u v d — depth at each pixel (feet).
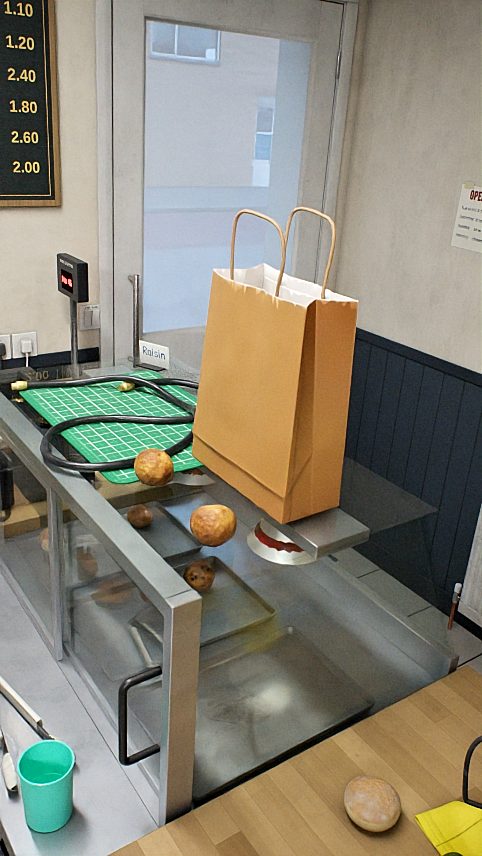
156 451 3.552
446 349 8.817
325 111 9.094
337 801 3.350
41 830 3.247
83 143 7.550
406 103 8.663
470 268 8.321
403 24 8.497
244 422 3.440
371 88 9.073
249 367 3.332
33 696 4.003
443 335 8.817
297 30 8.466
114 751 3.678
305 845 3.137
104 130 7.577
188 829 3.173
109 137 7.641
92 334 8.409
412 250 8.985
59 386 4.723
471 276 8.329
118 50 7.411
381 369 9.801
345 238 9.927
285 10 8.288
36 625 4.505
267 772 3.475
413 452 9.577
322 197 9.561
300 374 3.064
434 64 8.239
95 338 8.449
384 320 9.591
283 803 3.323
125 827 3.307
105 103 7.481
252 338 3.276
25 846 3.194
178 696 2.964
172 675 2.897
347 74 9.014
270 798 3.343
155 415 4.400
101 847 3.211
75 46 7.160
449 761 3.601
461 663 8.740
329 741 3.672
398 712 3.882
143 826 3.317
